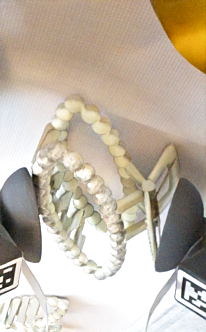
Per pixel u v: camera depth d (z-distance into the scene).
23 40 0.193
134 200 0.221
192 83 0.195
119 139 0.222
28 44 0.195
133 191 0.243
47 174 0.211
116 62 0.194
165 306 0.360
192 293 0.195
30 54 0.199
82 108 0.209
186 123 0.215
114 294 0.365
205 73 0.175
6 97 0.222
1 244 0.199
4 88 0.217
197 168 0.238
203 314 0.198
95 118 0.210
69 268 0.344
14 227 0.213
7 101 0.224
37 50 0.197
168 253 0.206
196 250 0.211
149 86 0.202
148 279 0.338
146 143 0.231
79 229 0.278
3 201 0.218
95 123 0.213
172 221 0.201
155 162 0.240
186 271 0.189
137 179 0.224
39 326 0.407
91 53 0.193
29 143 0.245
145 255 0.313
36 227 0.209
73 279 0.356
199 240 0.208
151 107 0.211
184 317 0.372
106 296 0.370
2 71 0.209
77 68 0.201
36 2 0.177
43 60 0.200
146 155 0.237
